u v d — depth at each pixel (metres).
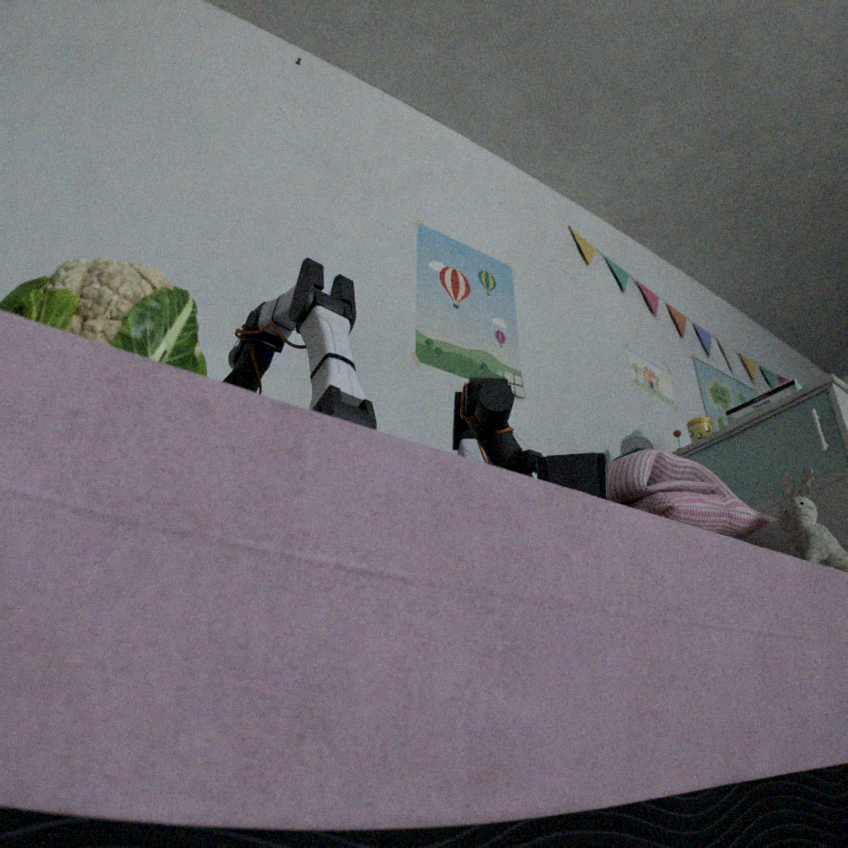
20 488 0.342
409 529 0.491
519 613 0.517
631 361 2.672
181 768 0.334
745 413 1.431
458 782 0.426
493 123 2.611
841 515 1.140
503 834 0.433
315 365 0.887
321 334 0.907
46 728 0.302
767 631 0.718
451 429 1.924
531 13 2.169
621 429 2.429
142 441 0.399
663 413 2.657
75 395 0.384
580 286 2.689
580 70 2.371
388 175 2.262
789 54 2.226
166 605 0.366
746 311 3.668
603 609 0.570
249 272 1.734
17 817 0.280
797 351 4.010
